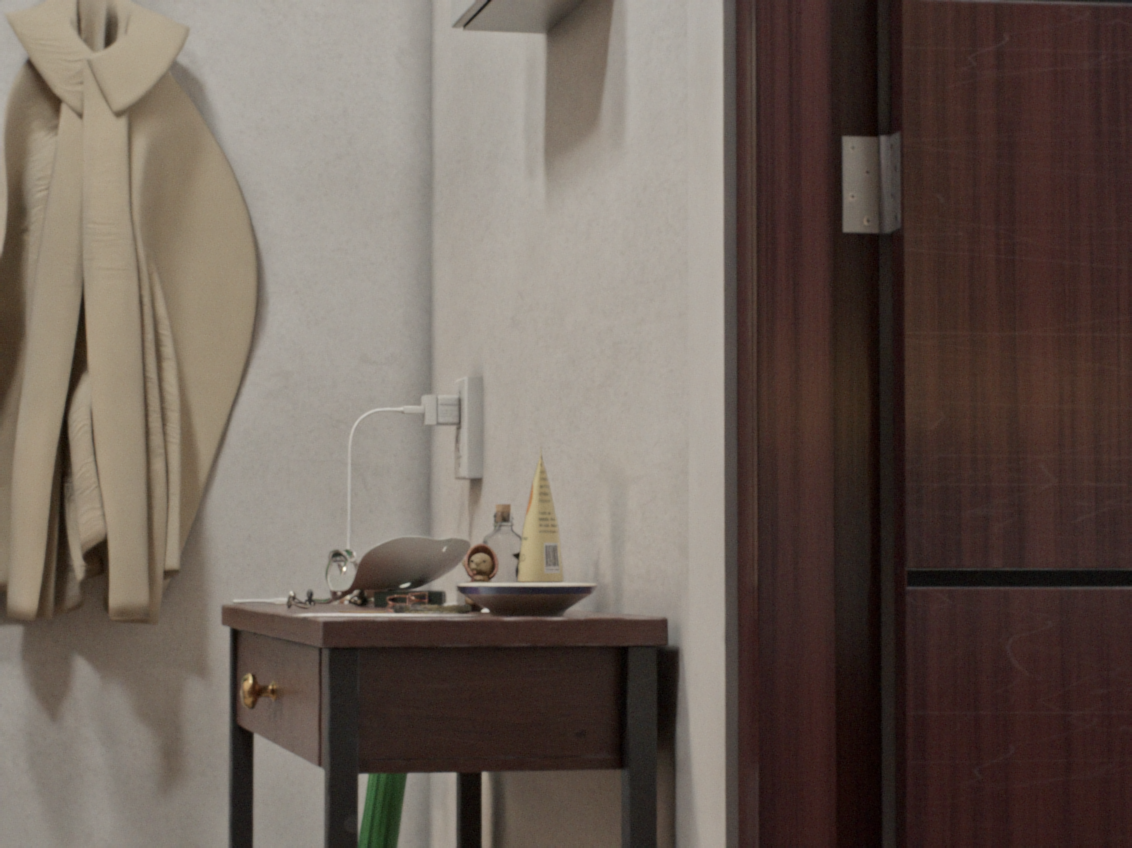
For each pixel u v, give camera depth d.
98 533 3.193
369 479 3.433
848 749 2.124
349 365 3.435
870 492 2.138
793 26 2.131
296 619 2.357
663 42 2.356
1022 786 2.099
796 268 2.121
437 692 2.261
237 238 3.391
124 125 3.276
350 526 3.106
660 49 2.366
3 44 3.361
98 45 3.359
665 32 2.350
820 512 2.116
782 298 2.118
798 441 2.115
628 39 2.476
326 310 3.432
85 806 3.336
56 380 3.245
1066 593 2.111
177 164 3.373
